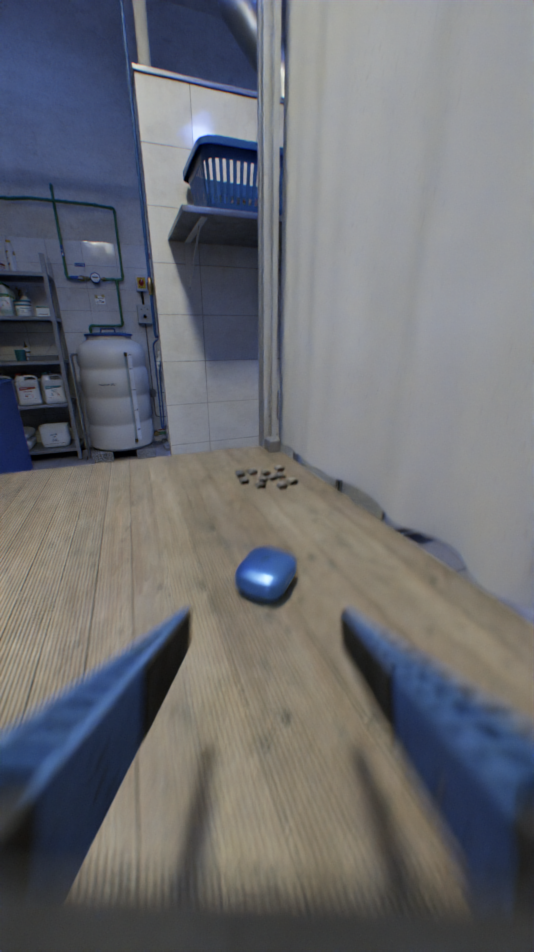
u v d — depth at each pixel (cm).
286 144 59.9
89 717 8.0
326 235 51.2
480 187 29.7
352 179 44.7
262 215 60.8
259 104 56.7
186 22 298.9
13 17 264.9
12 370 335.5
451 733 7.3
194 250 147.1
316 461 62.7
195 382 164.8
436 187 32.9
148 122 128.7
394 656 11.6
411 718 9.3
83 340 347.6
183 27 299.2
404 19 35.8
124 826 16.6
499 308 30.3
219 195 140.5
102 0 277.9
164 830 16.5
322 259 52.8
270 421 74.2
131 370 313.6
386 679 10.8
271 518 45.4
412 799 17.5
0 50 267.9
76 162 303.3
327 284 52.7
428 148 34.2
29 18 267.8
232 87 133.3
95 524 44.6
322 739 20.1
